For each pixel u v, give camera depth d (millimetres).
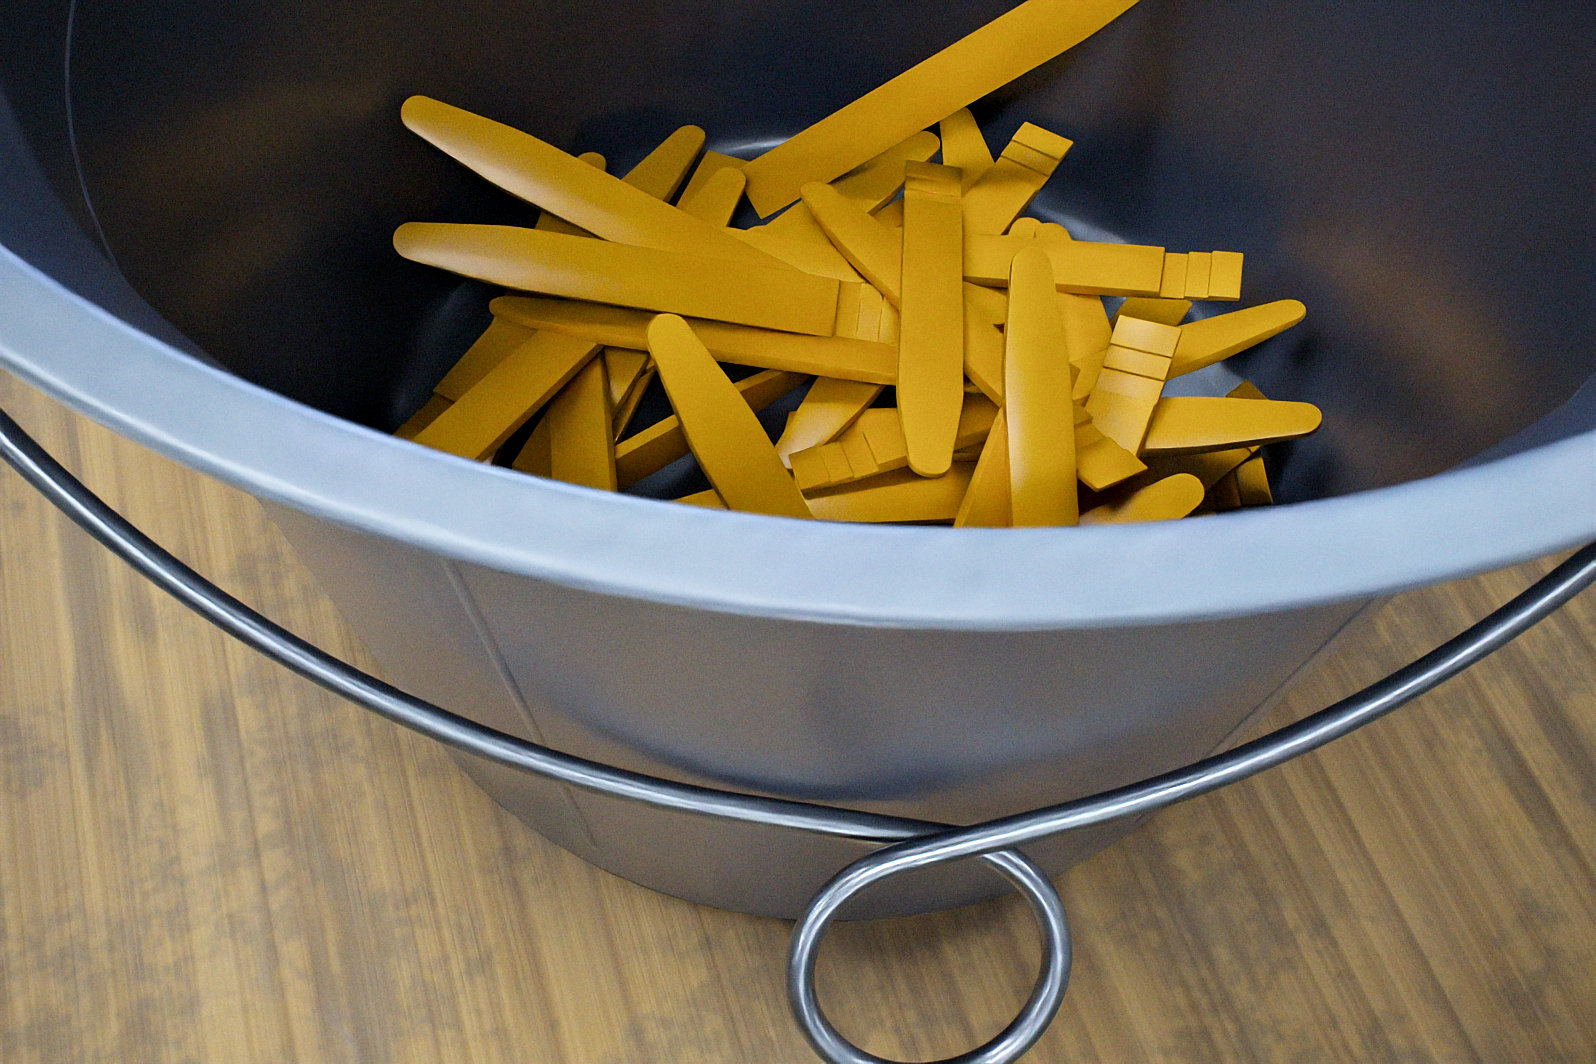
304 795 361
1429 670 243
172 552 393
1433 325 328
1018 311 347
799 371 386
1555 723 373
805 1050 334
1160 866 354
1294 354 393
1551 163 290
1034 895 256
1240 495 384
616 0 407
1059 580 132
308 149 353
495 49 395
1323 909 350
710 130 452
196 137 306
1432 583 134
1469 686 377
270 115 335
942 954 344
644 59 425
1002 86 431
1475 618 386
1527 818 361
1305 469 387
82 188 238
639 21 415
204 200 308
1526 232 295
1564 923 348
